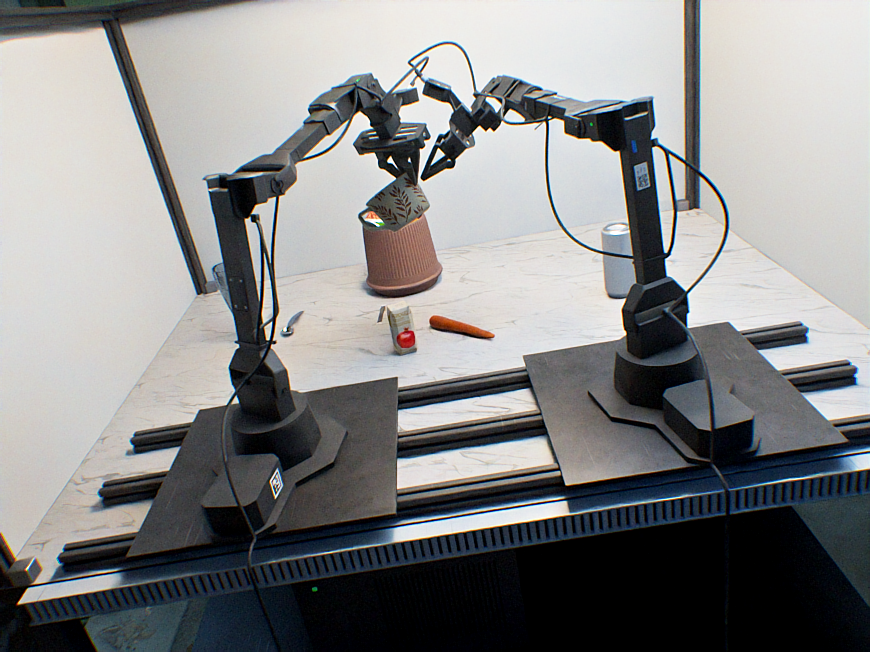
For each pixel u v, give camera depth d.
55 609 0.992
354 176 1.893
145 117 1.777
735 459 0.935
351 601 1.353
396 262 1.691
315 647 1.402
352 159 1.873
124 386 1.484
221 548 1.005
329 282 1.907
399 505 0.988
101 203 1.521
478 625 1.394
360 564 0.980
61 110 1.422
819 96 1.275
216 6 1.703
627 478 0.946
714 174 1.802
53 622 1.052
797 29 1.311
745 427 0.928
